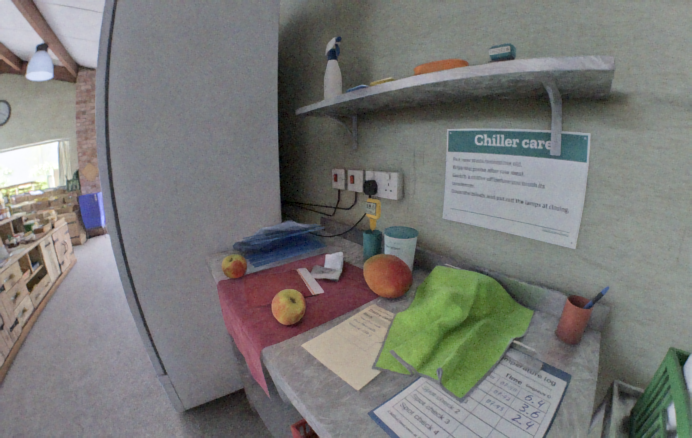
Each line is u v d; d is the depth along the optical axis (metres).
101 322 1.575
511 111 0.523
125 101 0.661
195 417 0.998
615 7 0.255
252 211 1.076
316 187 1.250
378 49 0.799
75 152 3.551
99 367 1.133
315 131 1.181
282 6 1.252
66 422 0.684
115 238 0.731
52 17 1.447
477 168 0.625
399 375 0.375
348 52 0.915
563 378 0.301
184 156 0.849
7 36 1.345
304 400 0.330
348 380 0.368
